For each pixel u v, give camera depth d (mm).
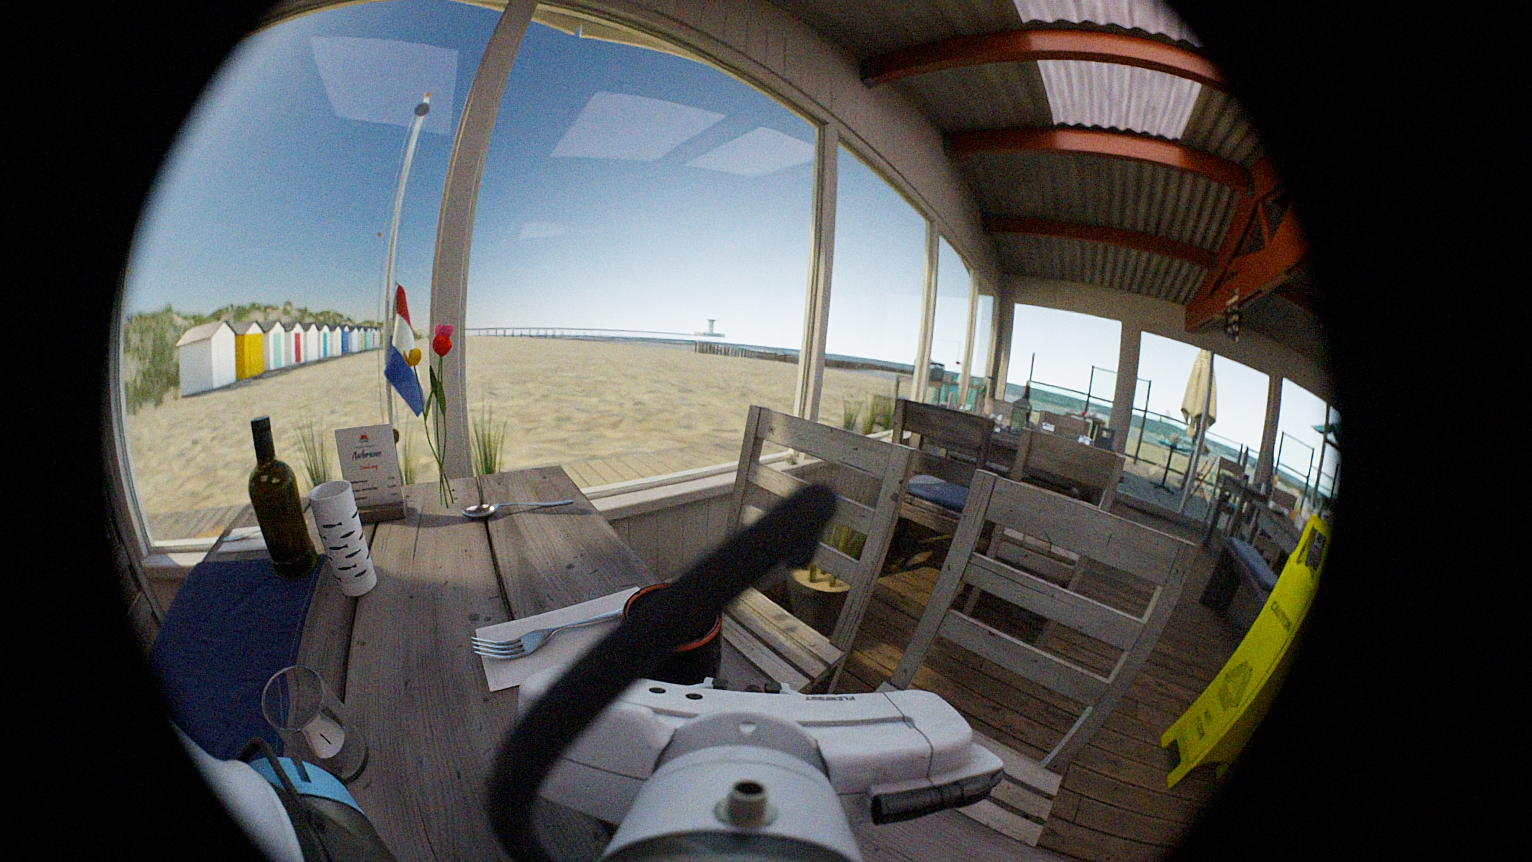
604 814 86
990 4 467
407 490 537
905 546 1972
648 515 1075
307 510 374
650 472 2890
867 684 1031
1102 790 305
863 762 89
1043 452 985
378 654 212
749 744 102
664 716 126
